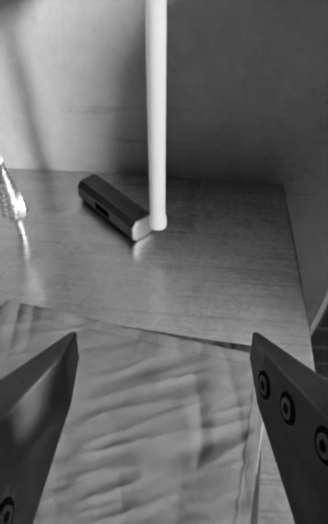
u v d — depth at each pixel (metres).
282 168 0.502
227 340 0.347
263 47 0.395
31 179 0.508
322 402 0.082
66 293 0.380
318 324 0.741
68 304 0.371
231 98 0.441
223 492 0.258
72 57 0.421
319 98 0.429
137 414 0.297
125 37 0.401
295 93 0.428
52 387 0.100
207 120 0.464
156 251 0.420
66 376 0.109
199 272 0.401
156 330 0.353
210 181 0.507
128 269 0.402
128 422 0.292
